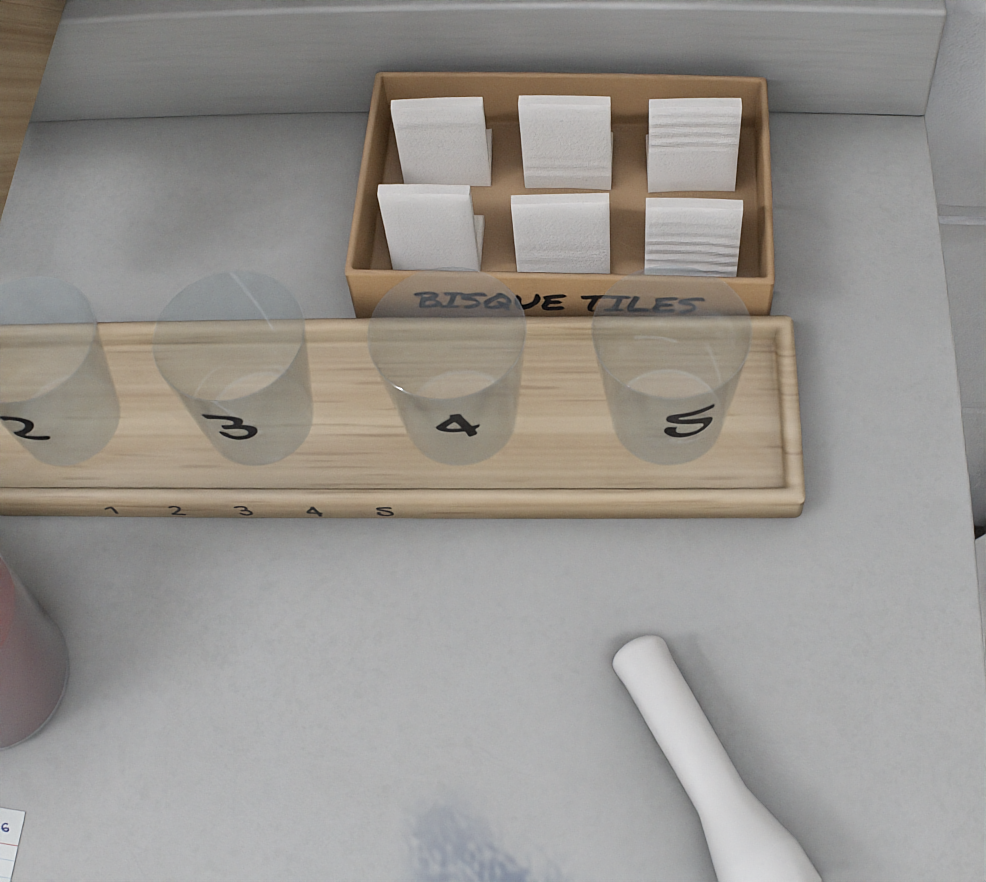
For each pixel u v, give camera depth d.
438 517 0.705
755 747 0.645
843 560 0.685
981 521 1.259
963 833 0.620
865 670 0.658
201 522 0.714
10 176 0.716
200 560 0.704
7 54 0.704
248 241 0.792
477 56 0.787
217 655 0.681
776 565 0.686
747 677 0.661
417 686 0.668
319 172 0.812
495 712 0.660
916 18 0.742
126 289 0.783
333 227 0.793
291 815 0.643
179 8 0.769
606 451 0.712
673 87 0.782
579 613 0.680
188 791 0.650
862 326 0.744
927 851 0.617
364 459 0.718
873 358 0.735
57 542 0.713
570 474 0.708
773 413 0.717
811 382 0.731
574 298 0.733
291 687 0.671
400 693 0.667
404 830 0.637
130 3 0.774
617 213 0.781
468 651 0.675
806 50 0.769
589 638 0.674
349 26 0.771
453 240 0.742
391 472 0.714
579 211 0.717
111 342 0.755
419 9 0.759
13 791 0.654
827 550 0.688
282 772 0.652
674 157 0.762
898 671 0.657
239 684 0.673
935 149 0.861
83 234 0.802
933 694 0.651
